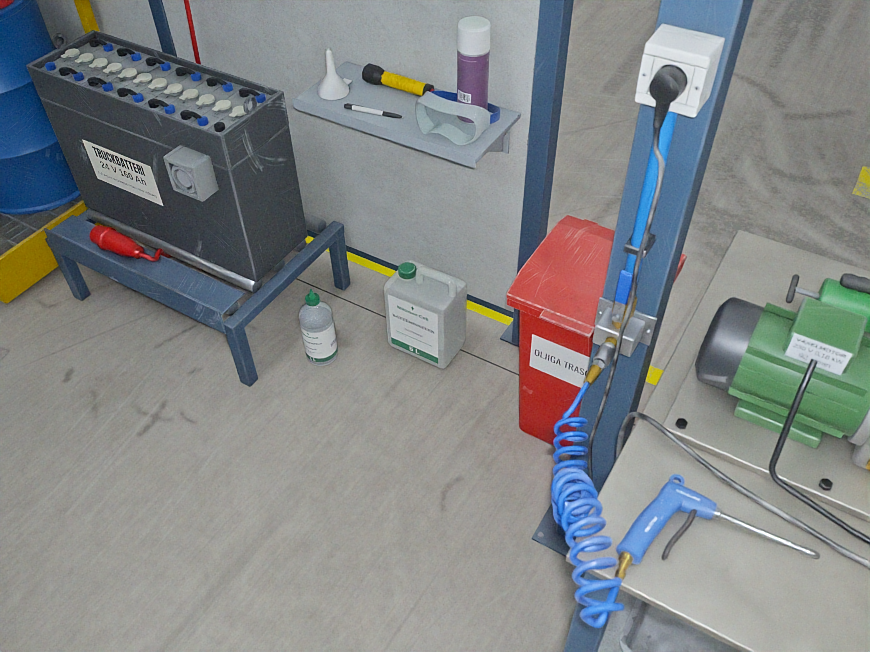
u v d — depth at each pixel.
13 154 2.218
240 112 1.743
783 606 0.813
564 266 1.641
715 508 0.873
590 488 0.874
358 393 2.069
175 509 1.837
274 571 1.726
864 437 0.872
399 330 2.098
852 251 2.424
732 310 0.923
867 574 0.836
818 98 3.042
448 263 2.109
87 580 1.719
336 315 2.269
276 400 2.057
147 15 2.110
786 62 3.240
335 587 1.698
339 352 2.170
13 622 1.656
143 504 1.848
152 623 1.650
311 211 2.282
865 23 3.467
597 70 3.220
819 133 2.875
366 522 1.806
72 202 2.419
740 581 0.833
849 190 2.637
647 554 0.856
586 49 3.345
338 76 1.708
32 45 2.112
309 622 1.646
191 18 1.955
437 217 2.016
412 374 2.111
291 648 1.609
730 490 0.909
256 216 1.883
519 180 1.793
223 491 1.869
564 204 2.610
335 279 2.322
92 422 2.017
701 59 0.852
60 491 1.876
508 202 1.854
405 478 1.885
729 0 0.852
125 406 2.051
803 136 2.864
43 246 2.331
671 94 0.871
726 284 1.147
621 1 3.660
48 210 2.395
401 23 1.687
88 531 1.802
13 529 1.808
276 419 2.014
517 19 1.535
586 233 1.714
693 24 0.888
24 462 1.936
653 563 0.848
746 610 0.811
